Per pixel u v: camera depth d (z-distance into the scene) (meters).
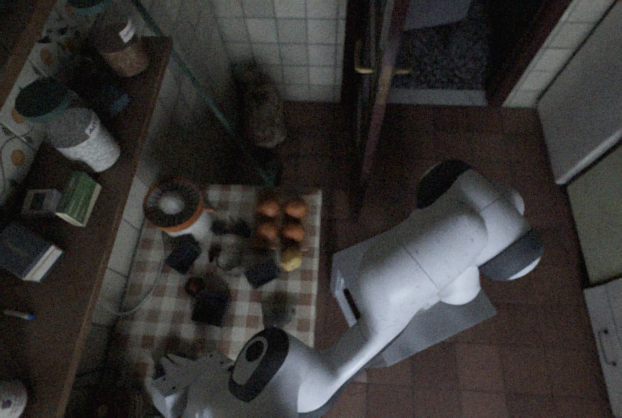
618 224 1.551
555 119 1.975
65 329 0.605
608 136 1.589
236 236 1.154
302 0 1.695
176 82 1.397
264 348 0.525
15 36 0.464
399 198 2.026
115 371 0.979
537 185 2.030
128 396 0.880
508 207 0.555
